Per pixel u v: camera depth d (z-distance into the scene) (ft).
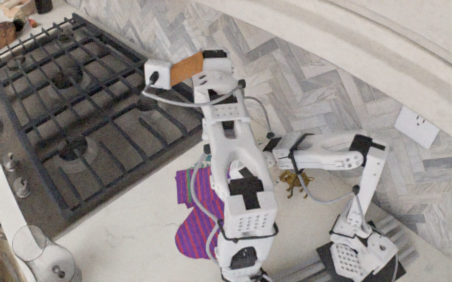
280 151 1.476
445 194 1.589
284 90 2.230
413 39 0.518
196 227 1.960
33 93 2.679
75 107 2.706
